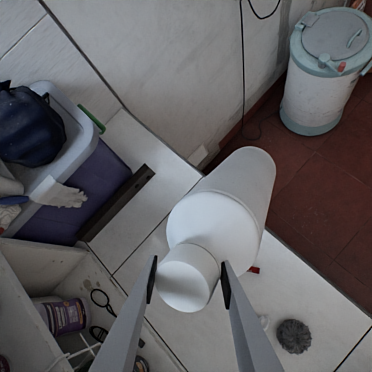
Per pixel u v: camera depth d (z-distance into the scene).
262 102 1.806
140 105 0.986
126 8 0.716
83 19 0.656
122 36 0.760
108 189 0.743
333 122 1.586
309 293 0.626
